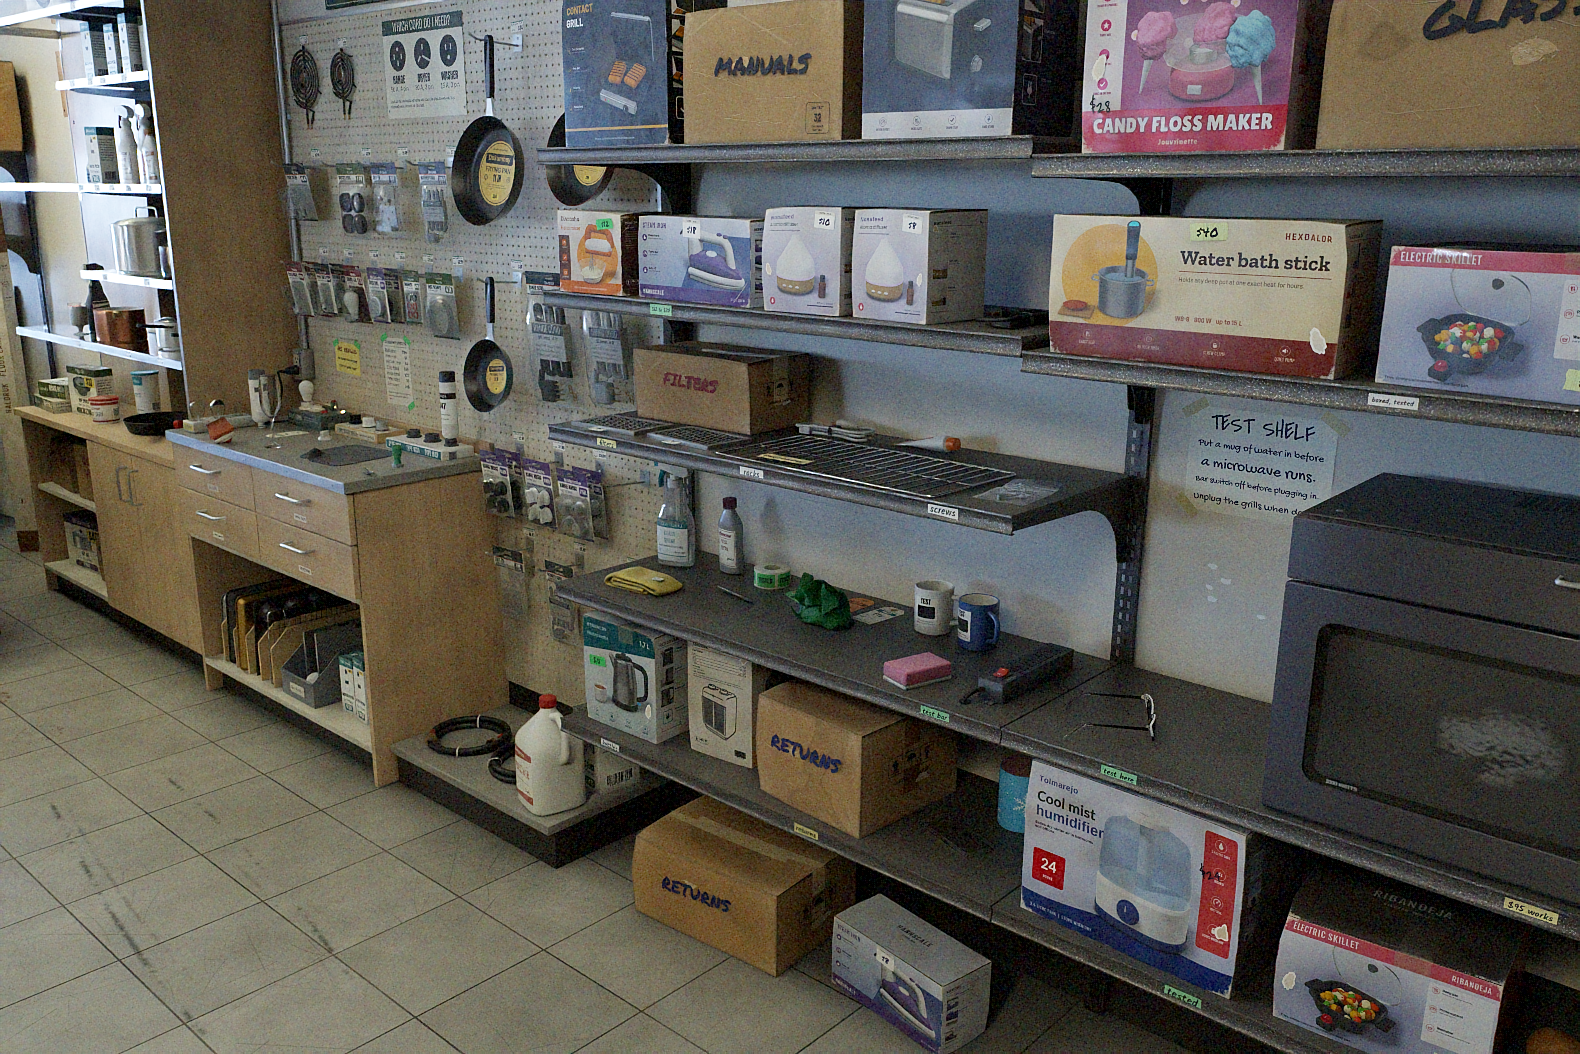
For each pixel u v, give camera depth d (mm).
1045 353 1988
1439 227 1988
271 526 3760
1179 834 2014
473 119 3523
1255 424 2240
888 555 2856
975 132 2051
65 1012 2659
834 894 2930
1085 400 2455
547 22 3245
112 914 3016
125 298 5126
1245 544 2294
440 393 3694
